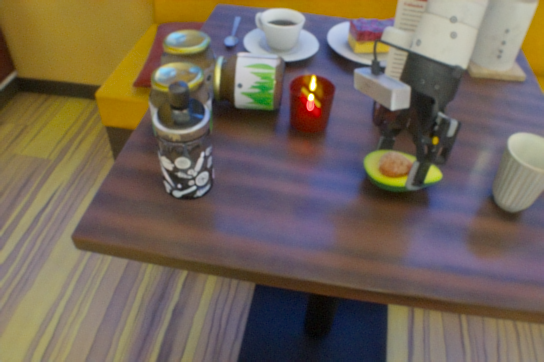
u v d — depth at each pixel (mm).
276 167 646
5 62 1871
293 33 823
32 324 1234
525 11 765
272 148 674
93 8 1683
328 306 1137
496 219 595
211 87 724
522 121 760
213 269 536
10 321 1235
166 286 1354
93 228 554
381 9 1411
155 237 550
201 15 1521
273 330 1258
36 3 1700
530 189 557
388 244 559
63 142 1791
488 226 586
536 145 582
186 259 532
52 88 1992
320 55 875
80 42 1803
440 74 527
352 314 1303
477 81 844
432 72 529
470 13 500
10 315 1248
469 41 516
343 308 1316
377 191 622
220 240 552
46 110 1938
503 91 825
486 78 855
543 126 754
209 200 597
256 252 542
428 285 518
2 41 1827
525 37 1377
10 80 1954
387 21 876
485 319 1315
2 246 1417
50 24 1761
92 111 1942
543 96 824
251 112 734
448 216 595
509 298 508
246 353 1206
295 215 585
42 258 1396
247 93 686
